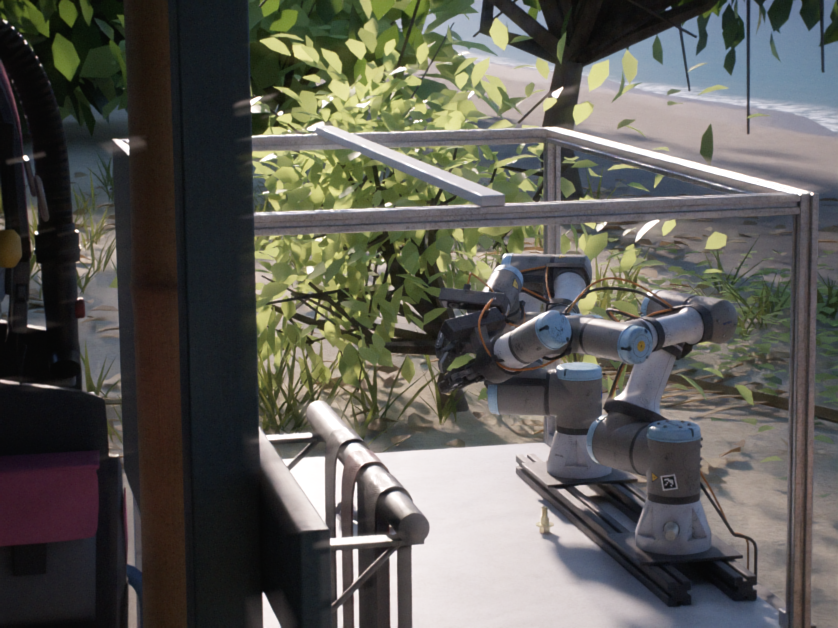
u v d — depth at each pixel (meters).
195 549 1.792
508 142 4.357
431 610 3.353
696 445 3.491
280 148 4.249
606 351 3.441
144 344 2.126
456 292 3.759
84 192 16.441
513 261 4.113
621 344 3.408
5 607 1.562
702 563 3.538
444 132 4.322
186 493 1.824
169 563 2.154
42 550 1.560
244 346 1.773
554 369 4.050
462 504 4.004
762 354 9.470
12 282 1.633
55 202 1.841
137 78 2.083
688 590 3.364
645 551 3.507
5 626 1.582
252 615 1.812
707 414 8.421
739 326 9.749
